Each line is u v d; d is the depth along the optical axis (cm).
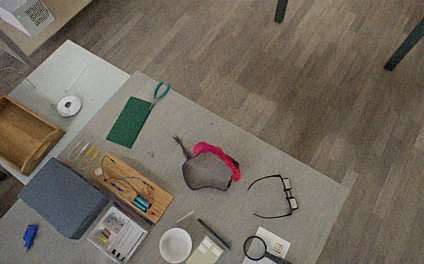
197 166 99.1
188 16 231.2
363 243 154.4
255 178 96.5
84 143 104.6
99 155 102.4
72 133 112.1
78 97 119.3
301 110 190.4
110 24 230.9
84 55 128.8
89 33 227.7
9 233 92.0
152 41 221.4
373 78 198.9
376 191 165.9
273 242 87.6
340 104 191.2
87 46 221.9
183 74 206.8
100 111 110.2
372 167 172.0
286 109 191.2
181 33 223.7
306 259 85.4
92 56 128.4
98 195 90.3
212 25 226.0
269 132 184.5
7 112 116.5
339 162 174.2
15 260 88.5
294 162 98.4
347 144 178.9
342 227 158.3
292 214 91.1
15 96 120.8
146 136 104.8
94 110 116.2
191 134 104.5
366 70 201.9
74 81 122.7
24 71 213.9
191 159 100.3
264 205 92.6
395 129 181.9
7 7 179.3
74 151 103.4
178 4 237.5
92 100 118.3
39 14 192.3
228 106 194.0
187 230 90.2
